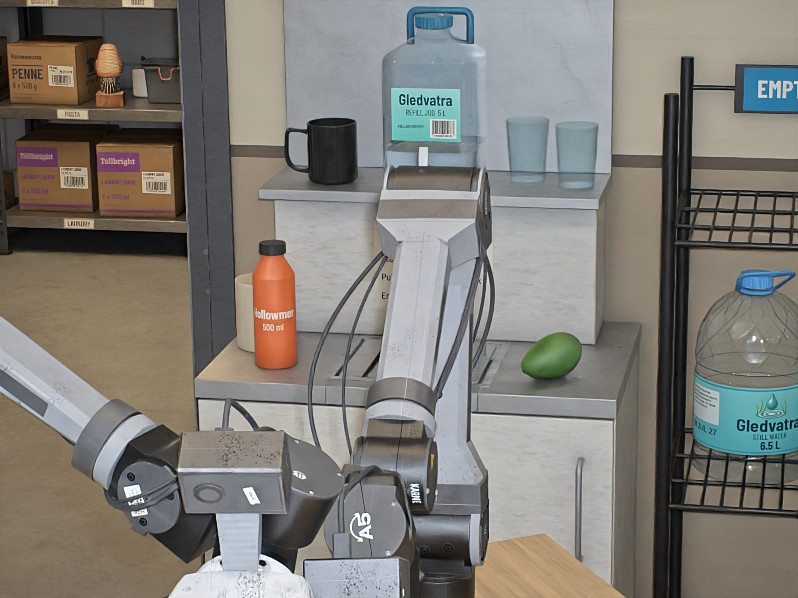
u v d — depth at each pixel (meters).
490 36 3.372
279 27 3.456
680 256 3.392
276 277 3.193
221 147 3.522
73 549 4.453
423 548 1.720
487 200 1.680
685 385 3.457
